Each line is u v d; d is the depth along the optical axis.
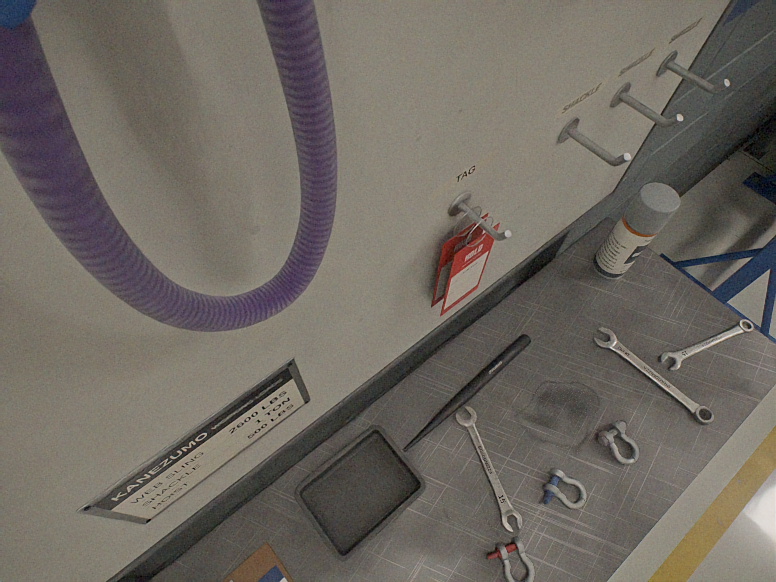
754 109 1.840
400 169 0.401
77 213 0.173
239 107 0.257
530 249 0.854
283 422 0.644
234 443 0.577
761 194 2.226
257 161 0.292
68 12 0.180
